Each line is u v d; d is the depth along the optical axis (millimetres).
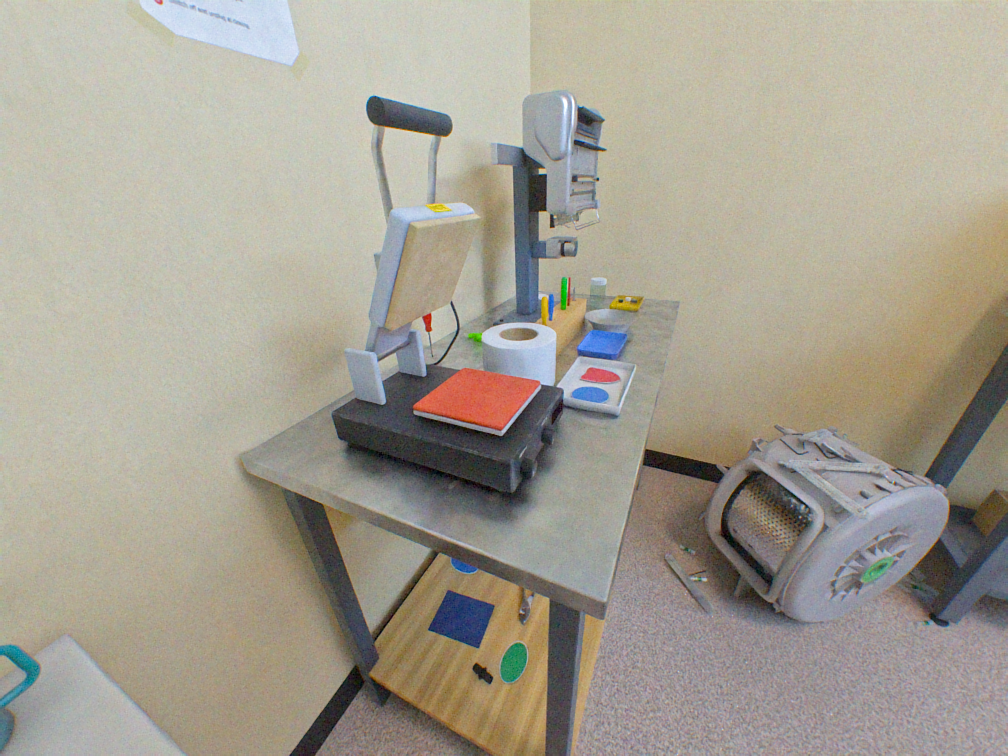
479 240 1207
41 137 387
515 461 480
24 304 396
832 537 914
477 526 462
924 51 935
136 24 434
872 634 1110
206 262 540
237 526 648
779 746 898
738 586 1209
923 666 1032
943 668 1025
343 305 770
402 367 710
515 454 485
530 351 701
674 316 1164
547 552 425
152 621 555
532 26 1259
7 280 383
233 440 617
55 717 377
